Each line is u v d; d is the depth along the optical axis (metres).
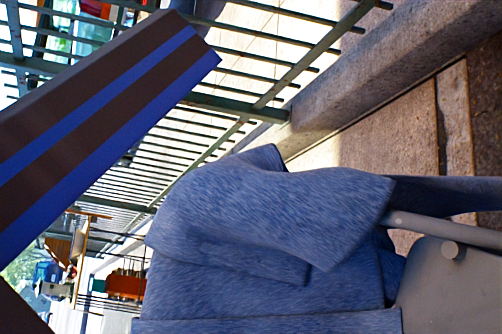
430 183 0.728
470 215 1.114
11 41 1.691
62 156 0.062
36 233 0.056
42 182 0.059
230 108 1.905
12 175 0.057
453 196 0.770
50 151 0.061
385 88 1.468
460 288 0.562
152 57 0.080
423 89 1.364
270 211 0.606
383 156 1.499
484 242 0.541
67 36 1.623
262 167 0.688
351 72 1.526
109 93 0.071
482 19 1.098
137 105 0.073
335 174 0.616
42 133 0.062
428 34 1.191
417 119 1.369
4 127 0.060
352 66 1.527
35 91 0.066
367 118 1.623
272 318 0.692
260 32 1.447
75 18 1.507
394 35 1.329
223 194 0.629
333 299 0.697
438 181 0.717
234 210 0.620
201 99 1.897
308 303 0.697
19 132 0.060
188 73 0.083
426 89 1.351
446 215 0.801
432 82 1.332
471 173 1.134
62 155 0.062
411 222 0.576
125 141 0.068
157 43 0.082
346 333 0.689
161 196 3.509
